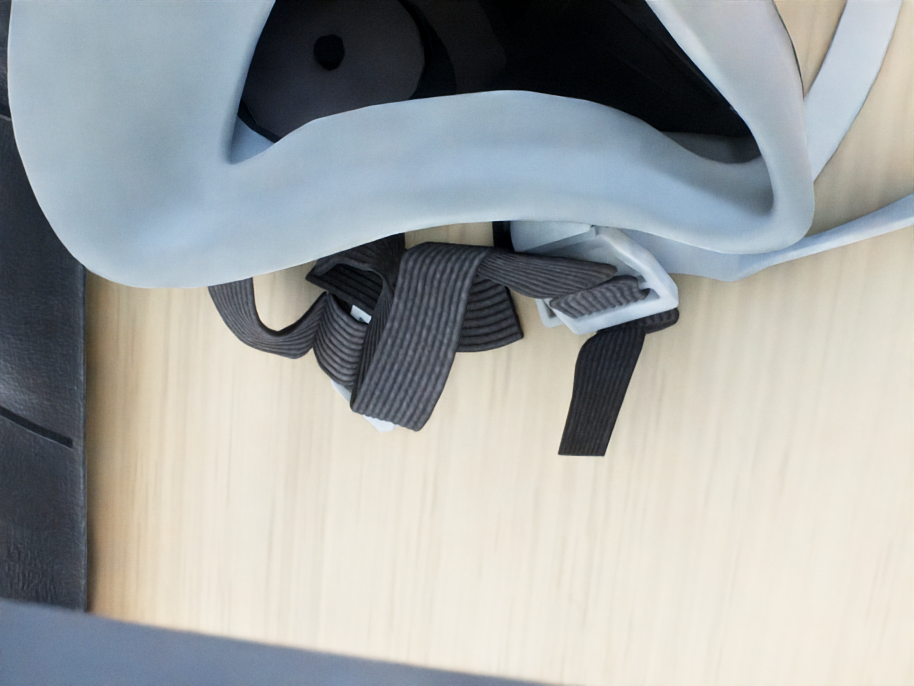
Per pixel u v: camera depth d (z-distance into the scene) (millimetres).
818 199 280
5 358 381
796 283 287
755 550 305
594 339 303
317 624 375
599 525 324
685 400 305
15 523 394
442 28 284
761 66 219
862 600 295
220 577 390
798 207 215
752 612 308
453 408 337
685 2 215
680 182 230
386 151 247
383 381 296
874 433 285
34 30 266
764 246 218
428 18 286
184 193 266
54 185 264
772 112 215
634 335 296
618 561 323
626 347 296
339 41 282
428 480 346
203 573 393
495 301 320
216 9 269
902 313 277
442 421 340
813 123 276
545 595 336
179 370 381
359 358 343
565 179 232
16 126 267
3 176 368
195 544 392
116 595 414
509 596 341
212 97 267
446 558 348
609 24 268
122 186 264
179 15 269
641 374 310
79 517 393
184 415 383
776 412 295
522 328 322
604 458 319
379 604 363
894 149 270
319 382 356
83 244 261
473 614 348
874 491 288
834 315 284
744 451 301
